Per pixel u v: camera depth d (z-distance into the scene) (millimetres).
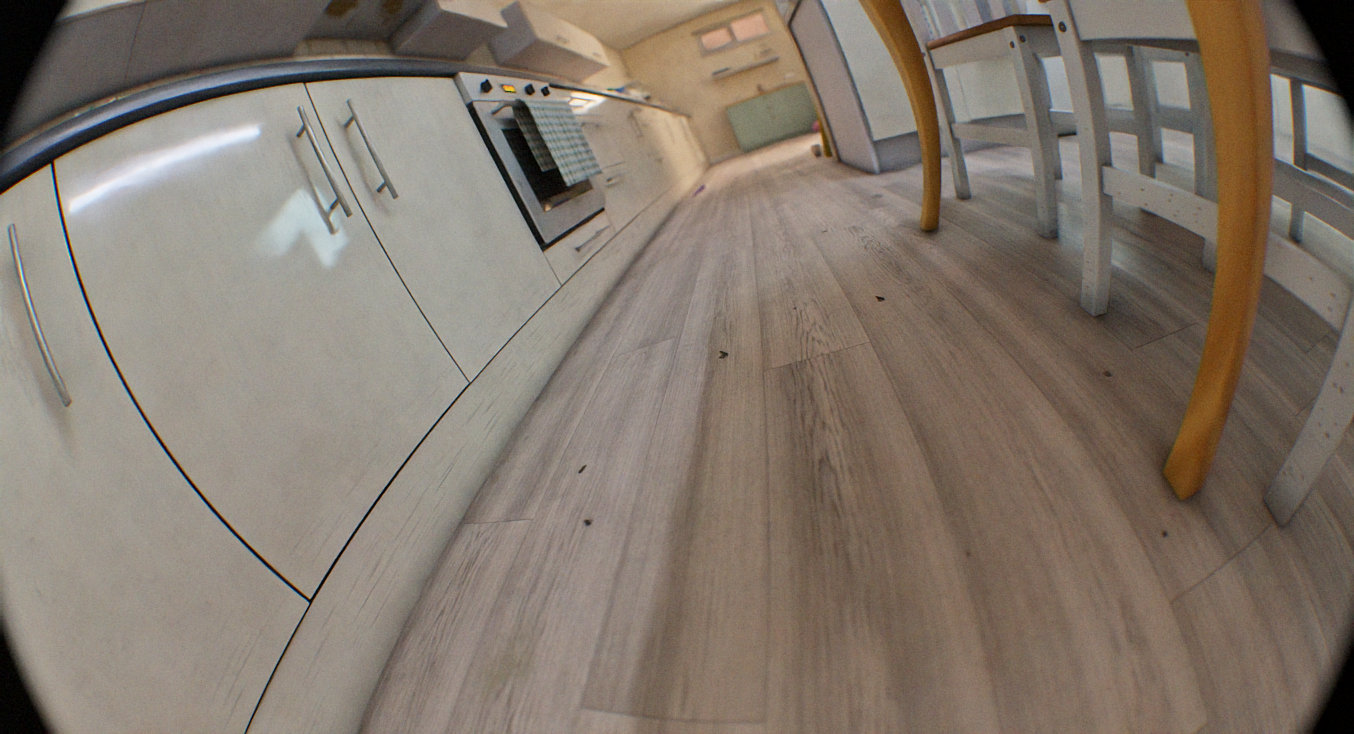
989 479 314
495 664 361
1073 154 901
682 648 319
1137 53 261
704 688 279
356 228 525
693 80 5183
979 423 369
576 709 293
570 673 330
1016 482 294
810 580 327
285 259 393
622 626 360
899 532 323
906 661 229
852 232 987
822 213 1241
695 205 2503
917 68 569
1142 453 221
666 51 4936
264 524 306
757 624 312
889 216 988
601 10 3268
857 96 1291
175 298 223
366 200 546
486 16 1351
